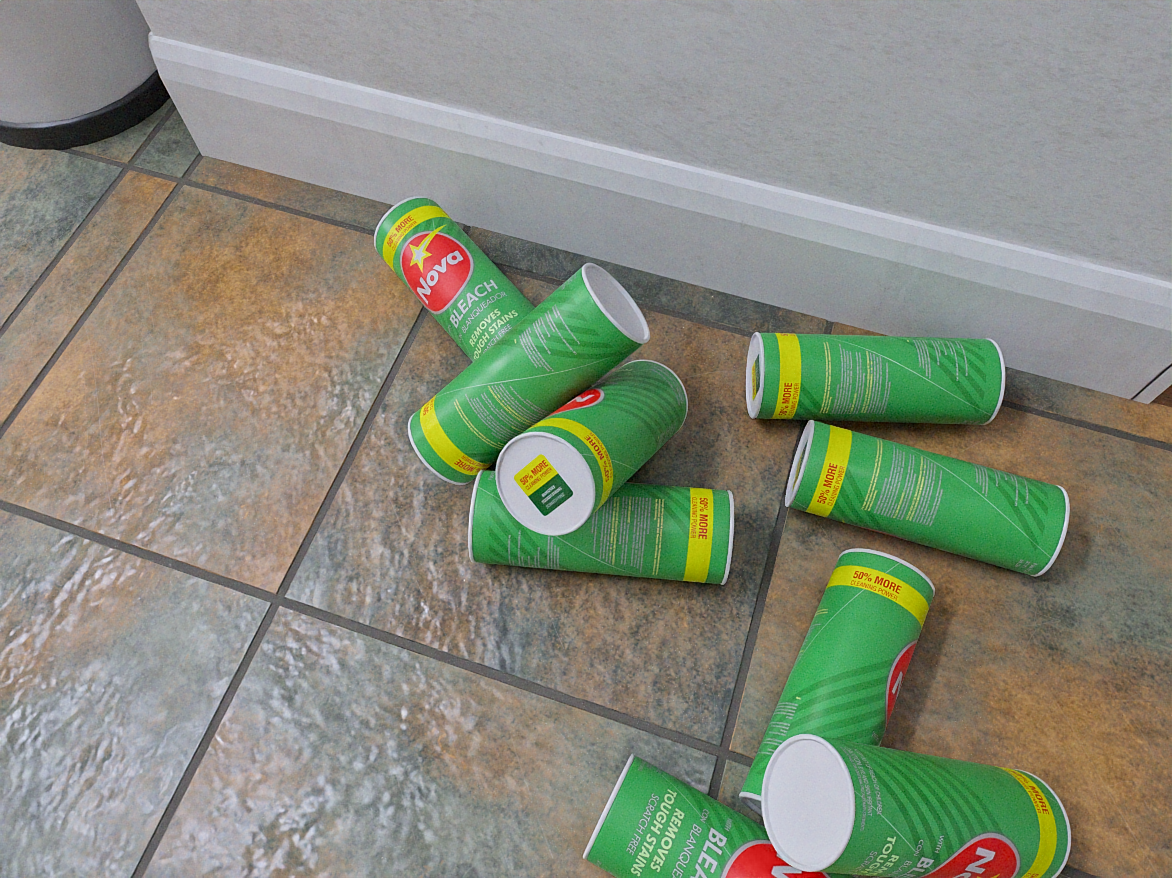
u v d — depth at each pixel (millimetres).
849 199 630
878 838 429
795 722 528
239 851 547
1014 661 600
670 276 749
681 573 588
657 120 624
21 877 540
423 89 672
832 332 725
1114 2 456
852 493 597
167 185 801
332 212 785
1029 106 522
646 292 744
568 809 558
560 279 751
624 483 605
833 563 633
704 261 717
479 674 597
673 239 706
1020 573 629
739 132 609
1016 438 679
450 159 710
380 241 711
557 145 667
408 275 698
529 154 679
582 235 739
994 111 532
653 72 589
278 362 713
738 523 647
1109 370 674
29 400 697
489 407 591
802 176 625
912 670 598
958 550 603
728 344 719
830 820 435
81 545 641
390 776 567
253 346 720
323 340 722
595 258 761
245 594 623
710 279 735
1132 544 639
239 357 715
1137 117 506
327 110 709
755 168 633
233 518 650
